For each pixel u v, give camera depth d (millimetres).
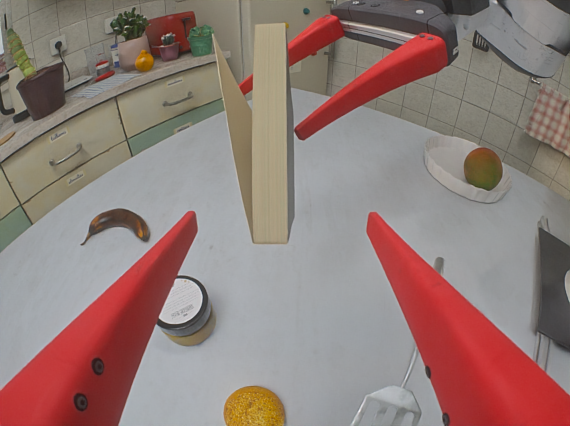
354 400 289
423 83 1174
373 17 184
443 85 1107
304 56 224
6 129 607
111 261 445
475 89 1001
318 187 605
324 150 723
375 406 280
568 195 845
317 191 595
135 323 55
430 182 628
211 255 466
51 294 374
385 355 333
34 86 500
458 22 181
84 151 726
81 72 957
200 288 344
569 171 800
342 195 586
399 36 171
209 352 338
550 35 126
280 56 118
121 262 445
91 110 684
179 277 356
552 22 112
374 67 149
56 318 340
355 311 388
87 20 839
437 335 52
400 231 508
